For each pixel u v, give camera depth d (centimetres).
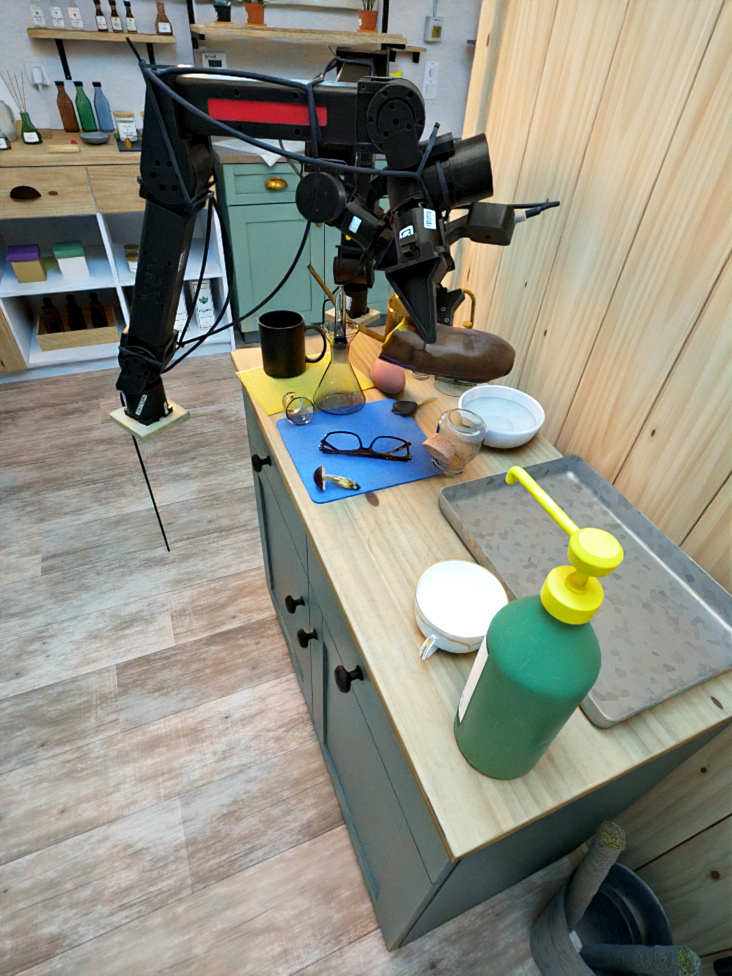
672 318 65.0
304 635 88.5
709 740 68.7
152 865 110.5
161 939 101.9
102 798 119.1
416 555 66.6
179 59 227.0
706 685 55.6
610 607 62.0
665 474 71.0
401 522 70.8
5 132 199.3
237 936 102.9
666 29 57.9
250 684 140.8
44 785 120.4
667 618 61.2
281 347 91.0
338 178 75.9
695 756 77.2
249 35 208.2
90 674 140.4
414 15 249.3
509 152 84.8
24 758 124.3
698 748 69.9
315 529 69.0
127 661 143.7
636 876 87.3
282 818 118.1
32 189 193.6
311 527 69.2
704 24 54.3
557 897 90.1
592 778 48.1
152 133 54.0
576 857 112.0
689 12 55.4
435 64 264.9
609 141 67.6
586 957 92.7
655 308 66.8
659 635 59.5
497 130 86.3
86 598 157.7
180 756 126.5
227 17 208.4
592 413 80.8
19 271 218.1
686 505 69.1
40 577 162.4
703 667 56.8
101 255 249.0
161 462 205.2
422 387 96.4
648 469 73.4
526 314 89.8
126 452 208.4
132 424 80.9
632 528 71.1
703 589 63.1
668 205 62.2
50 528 177.2
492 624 40.1
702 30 54.6
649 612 61.7
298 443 81.5
